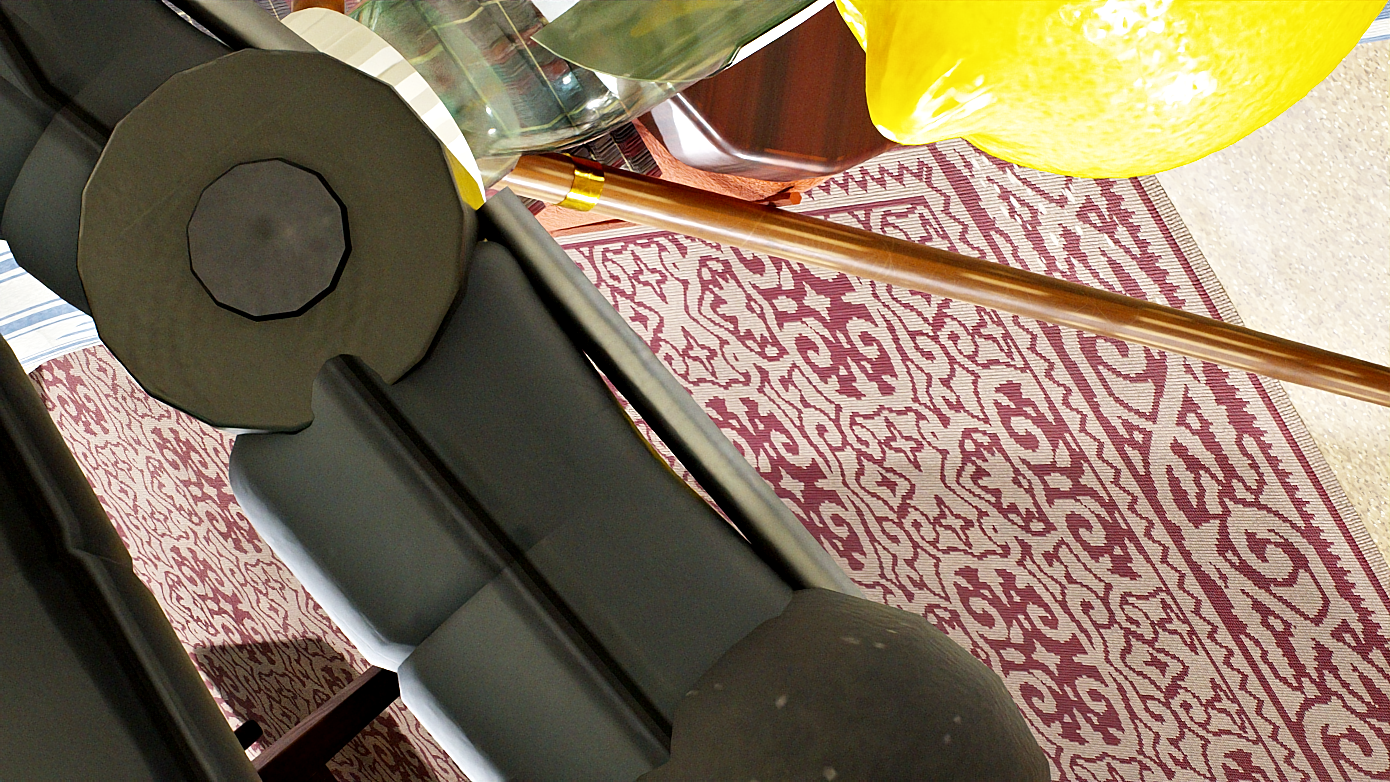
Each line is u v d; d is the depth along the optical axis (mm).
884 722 123
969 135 384
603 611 125
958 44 364
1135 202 2086
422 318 125
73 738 125
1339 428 2090
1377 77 1855
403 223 125
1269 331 2079
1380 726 2257
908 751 123
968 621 2586
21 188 128
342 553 126
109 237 126
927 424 2443
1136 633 2415
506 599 124
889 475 2532
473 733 126
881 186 2286
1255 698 2352
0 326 2095
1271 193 1991
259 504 128
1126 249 2124
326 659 3715
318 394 125
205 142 126
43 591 129
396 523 125
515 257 131
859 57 1438
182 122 126
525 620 124
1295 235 1999
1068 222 2152
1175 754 2484
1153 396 2207
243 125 126
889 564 2621
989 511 2457
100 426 3775
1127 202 2092
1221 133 373
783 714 123
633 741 123
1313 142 1932
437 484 124
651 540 127
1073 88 362
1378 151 1895
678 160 1512
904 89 366
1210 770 2461
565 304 131
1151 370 2190
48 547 130
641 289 2630
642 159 1497
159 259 125
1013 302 1564
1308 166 1949
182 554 3848
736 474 130
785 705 123
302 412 125
